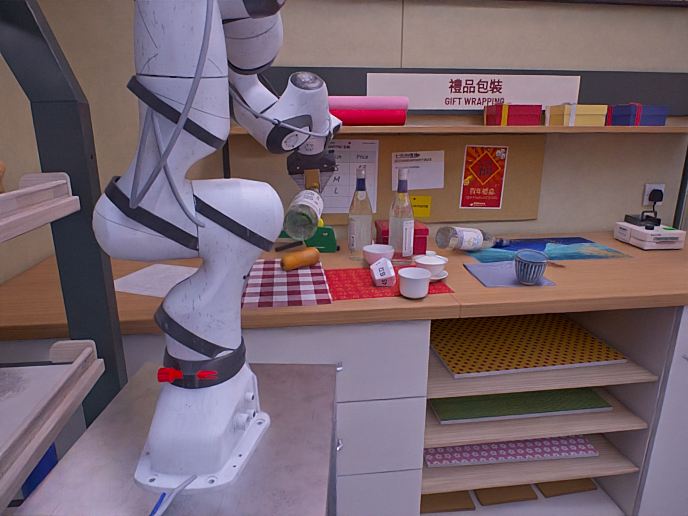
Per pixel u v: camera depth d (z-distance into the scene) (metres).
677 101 1.764
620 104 1.617
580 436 1.546
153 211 0.577
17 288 1.254
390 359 1.177
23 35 0.788
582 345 1.496
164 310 0.655
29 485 0.881
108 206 0.578
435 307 1.128
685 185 1.832
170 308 0.646
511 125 1.568
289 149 0.970
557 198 1.839
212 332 0.650
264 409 0.777
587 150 1.800
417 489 1.299
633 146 1.817
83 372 0.891
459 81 1.650
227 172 1.615
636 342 1.411
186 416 0.626
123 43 1.516
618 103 1.739
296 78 0.934
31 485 0.882
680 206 1.856
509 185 1.788
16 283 1.294
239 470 0.631
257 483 0.615
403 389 1.206
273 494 0.597
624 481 1.478
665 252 1.582
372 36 1.599
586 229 1.890
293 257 1.381
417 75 1.628
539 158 1.773
